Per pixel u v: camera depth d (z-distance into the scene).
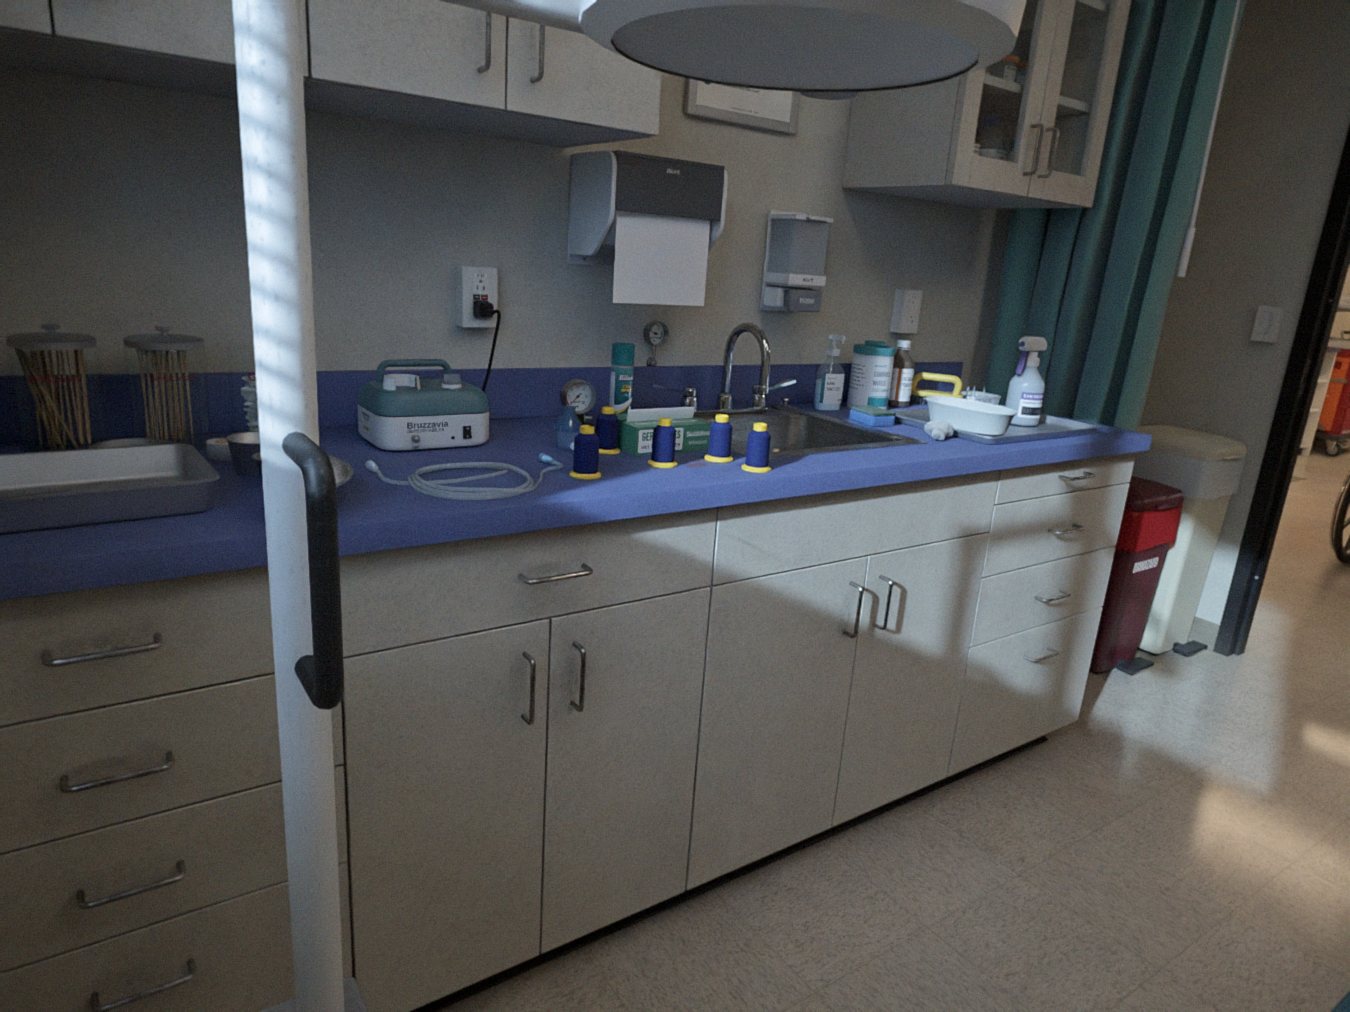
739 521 1.456
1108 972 1.640
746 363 2.113
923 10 0.226
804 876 1.839
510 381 1.749
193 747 1.043
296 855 0.572
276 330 0.479
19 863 0.967
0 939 0.977
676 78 1.806
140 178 1.333
